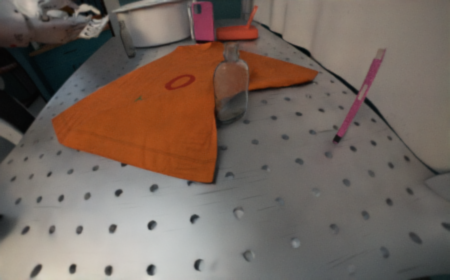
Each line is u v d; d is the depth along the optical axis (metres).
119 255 0.161
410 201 0.169
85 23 0.366
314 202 0.192
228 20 0.899
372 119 0.289
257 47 0.556
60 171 0.242
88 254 0.158
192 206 0.200
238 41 0.615
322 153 0.241
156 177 0.231
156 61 0.515
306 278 0.137
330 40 0.391
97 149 0.268
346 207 0.182
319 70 0.427
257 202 0.199
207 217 0.190
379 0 0.235
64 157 0.263
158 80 0.422
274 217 0.185
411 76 0.213
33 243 0.159
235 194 0.208
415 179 0.189
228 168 0.235
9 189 0.215
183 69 0.456
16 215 0.184
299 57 0.490
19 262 0.146
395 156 0.222
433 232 0.143
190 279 0.146
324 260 0.146
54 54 1.269
